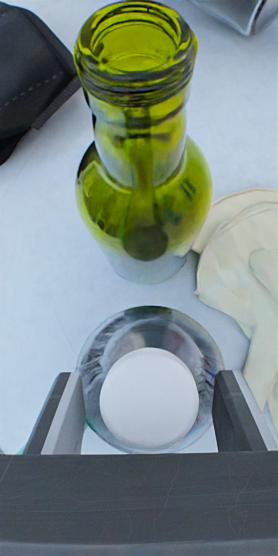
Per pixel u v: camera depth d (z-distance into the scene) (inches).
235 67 8.19
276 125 8.56
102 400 4.53
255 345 9.29
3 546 2.39
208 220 8.92
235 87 8.32
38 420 4.33
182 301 9.44
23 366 9.65
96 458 3.07
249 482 2.87
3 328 9.45
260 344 9.23
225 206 8.83
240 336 9.64
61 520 2.57
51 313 9.42
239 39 7.99
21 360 9.62
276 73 8.23
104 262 9.21
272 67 8.19
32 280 9.24
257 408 4.55
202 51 8.07
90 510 2.65
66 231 9.03
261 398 9.72
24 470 2.94
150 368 4.45
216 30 7.92
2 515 2.58
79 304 9.39
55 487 2.81
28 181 8.73
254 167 8.80
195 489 2.82
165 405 4.54
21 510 2.62
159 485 2.85
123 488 2.82
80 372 5.44
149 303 9.44
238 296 9.17
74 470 2.96
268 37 7.97
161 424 4.58
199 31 7.93
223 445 4.94
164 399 4.53
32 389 9.77
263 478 2.90
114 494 2.77
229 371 5.43
